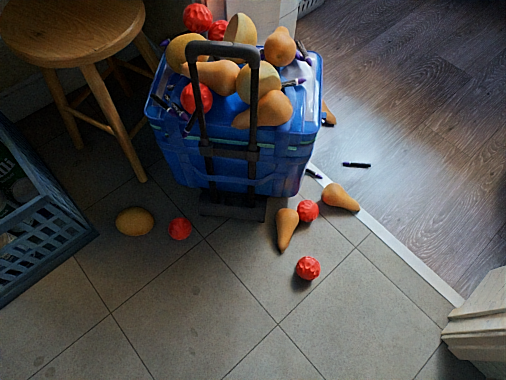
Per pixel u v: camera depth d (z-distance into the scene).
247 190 0.890
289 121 0.645
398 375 0.771
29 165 0.727
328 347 0.798
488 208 0.971
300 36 1.314
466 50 1.284
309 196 0.986
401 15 1.380
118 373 0.770
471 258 0.901
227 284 0.866
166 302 0.844
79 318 0.825
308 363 0.782
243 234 0.930
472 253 0.908
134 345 0.798
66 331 0.811
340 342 0.803
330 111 1.095
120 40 0.652
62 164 1.033
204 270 0.883
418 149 1.066
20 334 0.808
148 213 0.921
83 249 0.907
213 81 0.607
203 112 0.602
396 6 1.408
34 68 1.041
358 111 1.137
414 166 1.036
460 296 0.852
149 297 0.850
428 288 0.863
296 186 0.857
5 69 0.985
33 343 0.799
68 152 1.053
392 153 1.058
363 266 0.890
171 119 0.650
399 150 1.064
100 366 0.777
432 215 0.959
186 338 0.806
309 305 0.843
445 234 0.933
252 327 0.818
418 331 0.815
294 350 0.795
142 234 0.917
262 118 0.604
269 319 0.827
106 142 1.072
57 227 0.767
